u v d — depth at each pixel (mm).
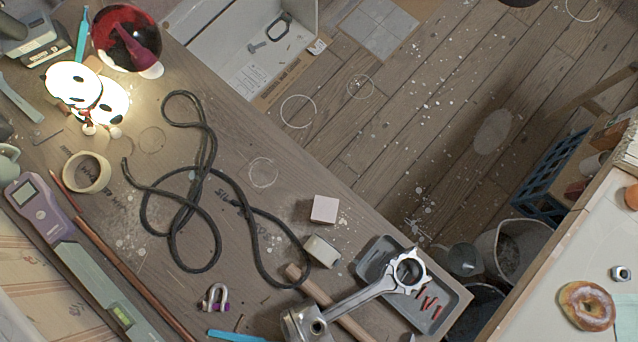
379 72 1645
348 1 1725
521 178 1542
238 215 703
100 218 701
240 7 1438
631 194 683
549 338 655
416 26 1691
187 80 764
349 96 1620
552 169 1376
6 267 584
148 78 750
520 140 1578
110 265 682
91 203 707
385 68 1650
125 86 761
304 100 1615
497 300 1254
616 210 706
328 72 1645
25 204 679
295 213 704
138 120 744
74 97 624
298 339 563
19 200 680
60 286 656
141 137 736
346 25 1691
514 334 657
